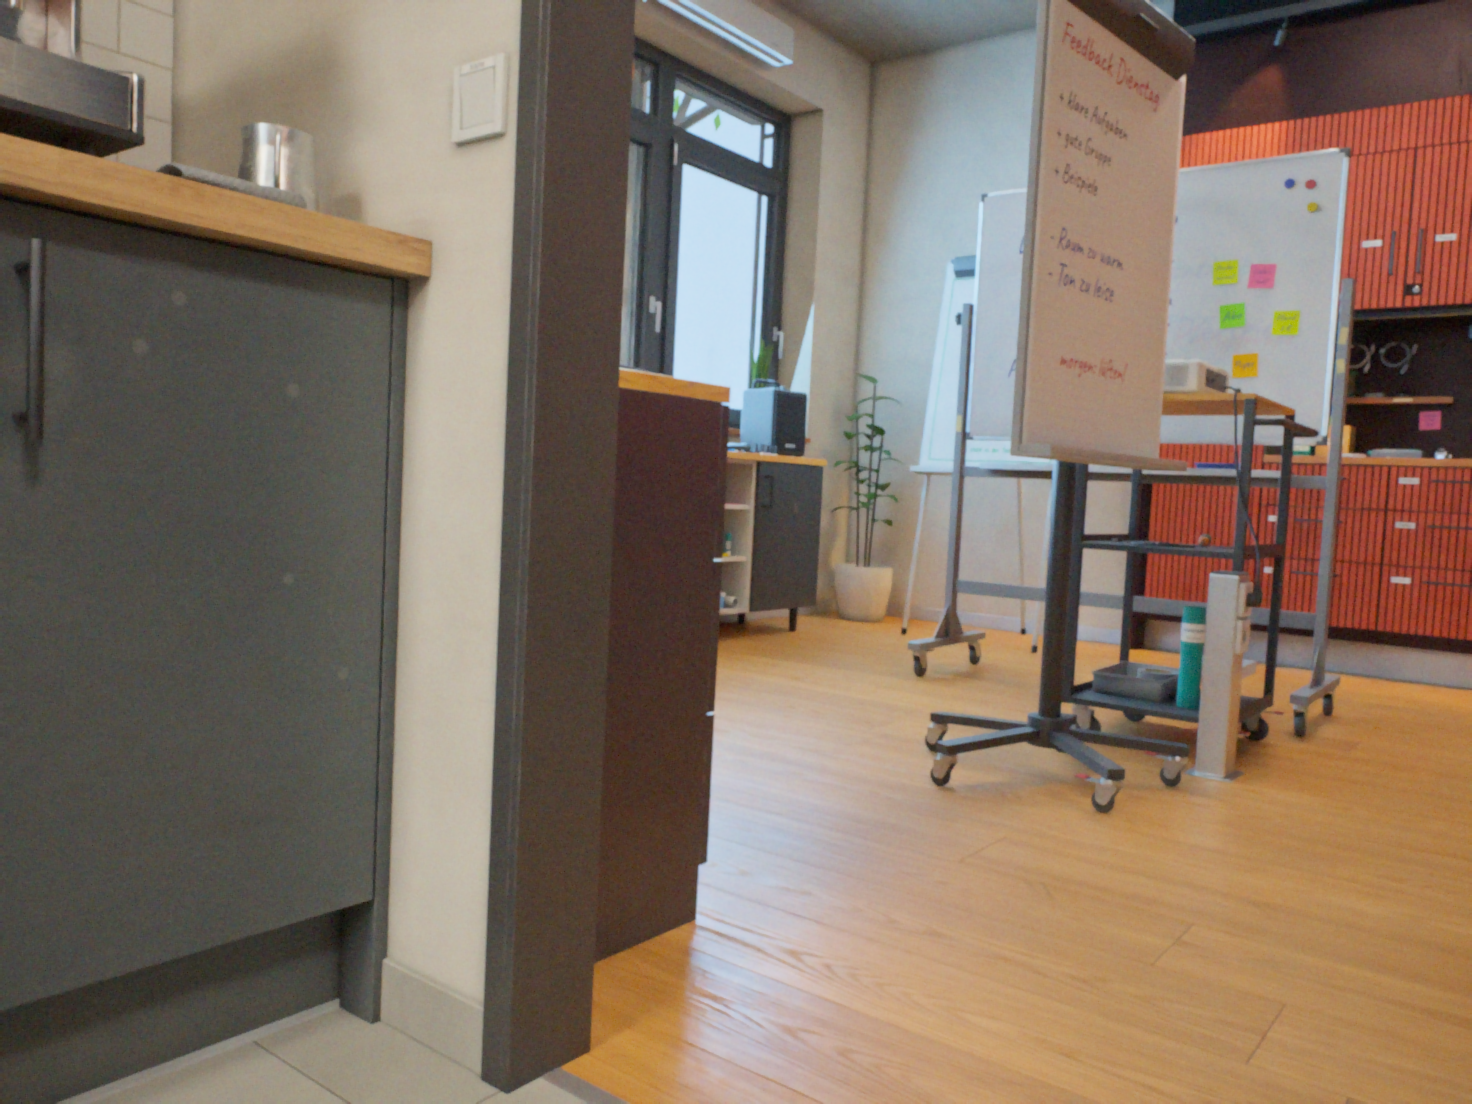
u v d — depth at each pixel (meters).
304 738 1.215
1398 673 4.578
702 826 1.675
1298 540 4.689
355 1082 1.188
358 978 1.326
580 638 1.213
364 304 1.234
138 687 1.071
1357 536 4.555
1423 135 4.393
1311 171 3.441
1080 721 3.084
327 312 1.199
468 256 1.214
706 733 1.667
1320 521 4.596
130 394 1.046
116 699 1.056
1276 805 2.505
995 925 1.715
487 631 1.204
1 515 0.969
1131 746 2.612
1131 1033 1.385
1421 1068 1.333
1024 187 5.528
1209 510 4.910
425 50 1.254
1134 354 2.669
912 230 5.912
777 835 2.109
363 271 1.241
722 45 5.042
